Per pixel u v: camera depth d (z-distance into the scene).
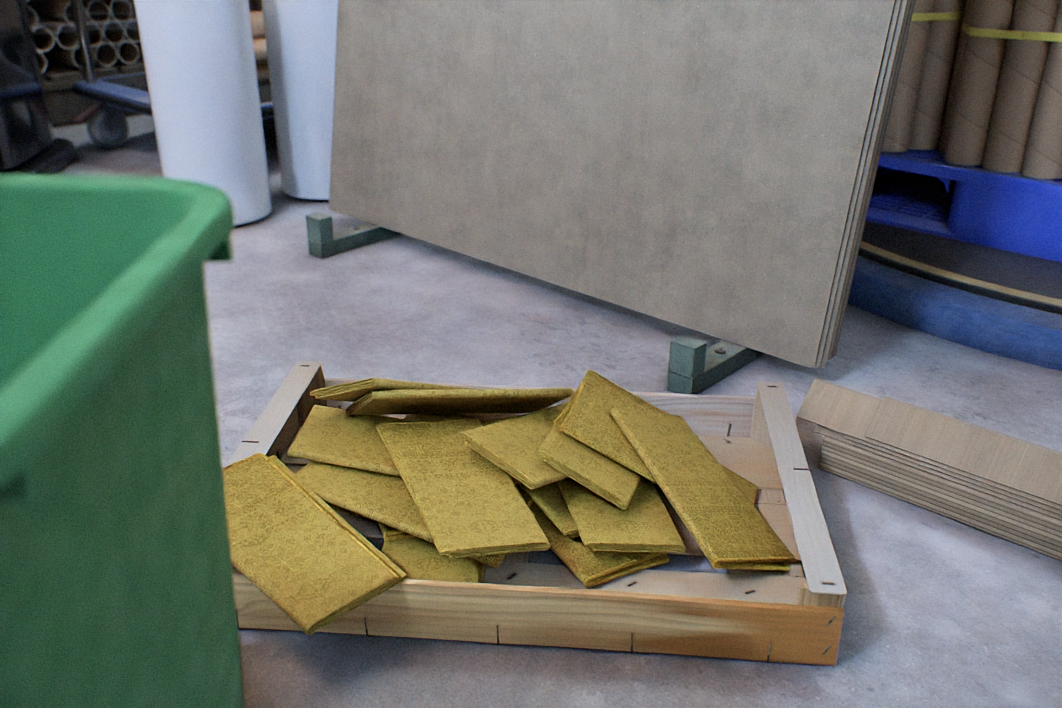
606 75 1.517
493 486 0.999
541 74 1.598
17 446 0.269
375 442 1.079
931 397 1.367
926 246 1.697
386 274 1.770
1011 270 1.595
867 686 0.880
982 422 1.306
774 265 1.386
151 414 0.407
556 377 1.412
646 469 1.061
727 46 1.379
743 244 1.412
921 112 1.776
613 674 0.888
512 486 1.005
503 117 1.666
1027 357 1.464
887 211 1.814
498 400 1.113
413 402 1.077
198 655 0.482
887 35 1.238
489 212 1.722
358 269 1.792
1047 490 1.033
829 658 0.894
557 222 1.627
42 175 0.488
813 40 1.298
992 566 1.034
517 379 1.405
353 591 0.871
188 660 0.467
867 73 1.260
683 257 1.480
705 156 1.429
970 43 1.641
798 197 1.347
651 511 1.047
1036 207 1.629
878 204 1.872
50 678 0.330
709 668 0.896
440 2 1.716
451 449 1.050
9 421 0.272
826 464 1.188
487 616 0.906
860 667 0.900
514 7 1.612
